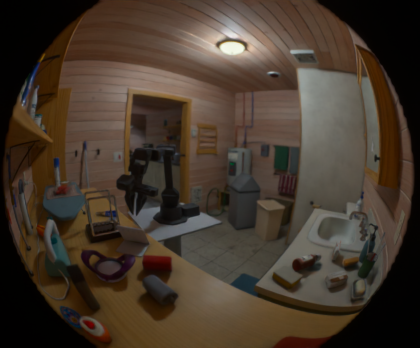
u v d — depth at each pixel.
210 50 1.728
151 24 1.067
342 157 1.665
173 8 0.853
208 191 3.467
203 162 3.259
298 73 1.858
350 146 1.571
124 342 0.183
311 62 1.488
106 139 1.944
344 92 1.481
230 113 3.633
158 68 2.246
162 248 0.634
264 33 1.205
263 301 0.369
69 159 1.605
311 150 1.941
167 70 2.359
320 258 0.575
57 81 0.640
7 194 0.222
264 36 1.260
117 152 2.080
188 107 2.798
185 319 0.310
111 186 2.083
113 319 0.252
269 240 2.409
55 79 0.595
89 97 1.643
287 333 0.229
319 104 1.767
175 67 2.257
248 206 2.740
